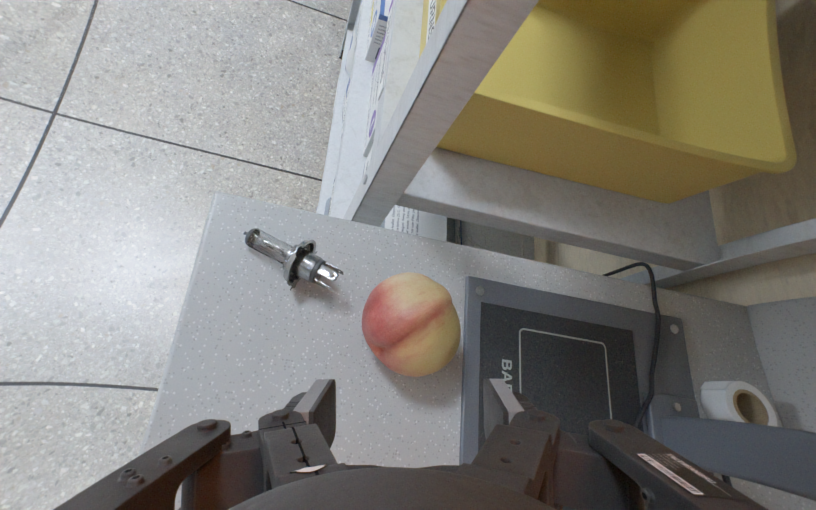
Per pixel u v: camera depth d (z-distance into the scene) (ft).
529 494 0.256
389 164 1.292
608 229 1.701
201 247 1.230
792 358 1.637
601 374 1.462
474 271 1.468
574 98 1.847
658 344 1.555
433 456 1.245
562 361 1.433
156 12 4.689
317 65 5.097
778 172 1.498
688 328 1.666
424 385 1.298
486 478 0.255
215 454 0.380
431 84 0.979
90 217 3.904
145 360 3.694
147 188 4.116
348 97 3.048
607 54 1.993
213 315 1.184
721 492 0.299
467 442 1.265
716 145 1.722
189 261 4.027
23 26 4.262
